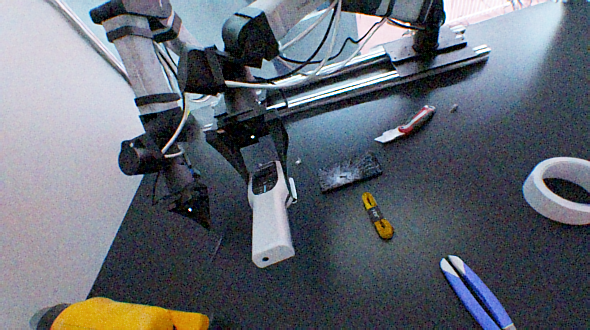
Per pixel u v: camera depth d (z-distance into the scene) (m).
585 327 0.313
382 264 0.431
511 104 0.551
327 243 0.484
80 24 0.703
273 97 0.871
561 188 0.418
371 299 0.404
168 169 0.522
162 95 0.499
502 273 0.372
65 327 0.287
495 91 0.587
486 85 0.606
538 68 0.589
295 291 0.448
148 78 0.483
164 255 0.590
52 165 0.577
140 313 0.280
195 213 0.542
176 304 0.503
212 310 0.473
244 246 0.538
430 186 0.491
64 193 0.588
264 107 0.364
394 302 0.392
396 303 0.390
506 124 0.524
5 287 0.461
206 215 0.559
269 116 0.352
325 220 0.516
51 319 0.314
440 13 0.606
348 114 0.696
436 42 0.675
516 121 0.521
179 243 0.598
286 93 0.861
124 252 0.635
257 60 0.390
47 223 0.543
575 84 0.532
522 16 0.725
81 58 0.704
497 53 0.663
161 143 0.545
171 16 0.537
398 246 0.441
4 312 0.452
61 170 0.592
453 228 0.431
